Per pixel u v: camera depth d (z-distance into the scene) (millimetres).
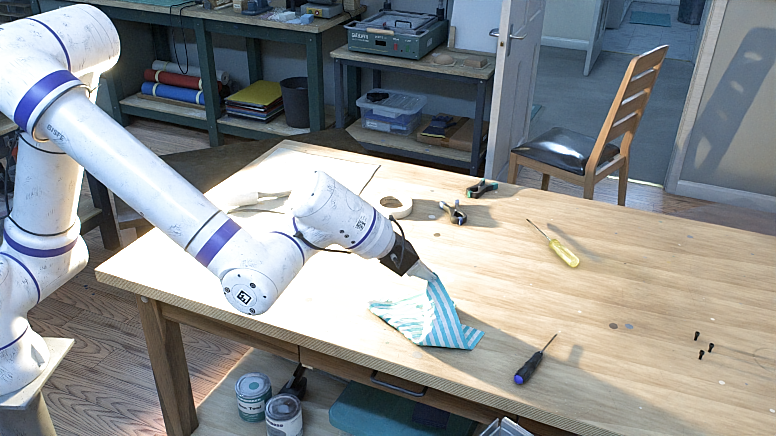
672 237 1758
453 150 3703
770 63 3337
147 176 1096
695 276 1599
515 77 3355
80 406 2319
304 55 4425
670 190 3838
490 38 3588
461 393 1276
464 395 1275
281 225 1226
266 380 1956
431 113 4245
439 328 1339
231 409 1996
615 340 1385
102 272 1570
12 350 1453
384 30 3436
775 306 1499
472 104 4101
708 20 3397
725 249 1710
